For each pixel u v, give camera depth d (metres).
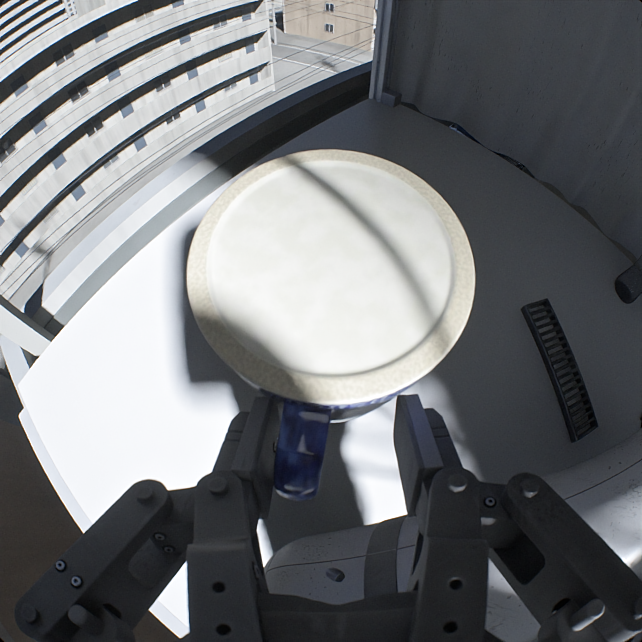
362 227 0.104
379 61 0.673
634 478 0.105
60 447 0.401
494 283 0.530
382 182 0.111
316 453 0.089
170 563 0.066
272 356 0.091
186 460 0.410
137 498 0.065
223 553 0.051
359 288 0.097
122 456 0.406
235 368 0.088
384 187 0.110
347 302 0.096
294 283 0.098
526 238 0.578
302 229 0.104
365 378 0.087
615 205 0.537
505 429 0.426
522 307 0.502
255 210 0.107
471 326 0.496
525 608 0.095
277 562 0.187
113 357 0.470
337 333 0.093
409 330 0.093
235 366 0.088
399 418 0.107
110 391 0.447
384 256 0.101
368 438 0.427
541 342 0.468
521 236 0.579
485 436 0.424
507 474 0.398
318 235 0.103
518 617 0.094
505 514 0.064
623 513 0.096
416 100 0.762
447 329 0.091
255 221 0.106
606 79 0.352
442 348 0.089
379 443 0.424
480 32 0.485
